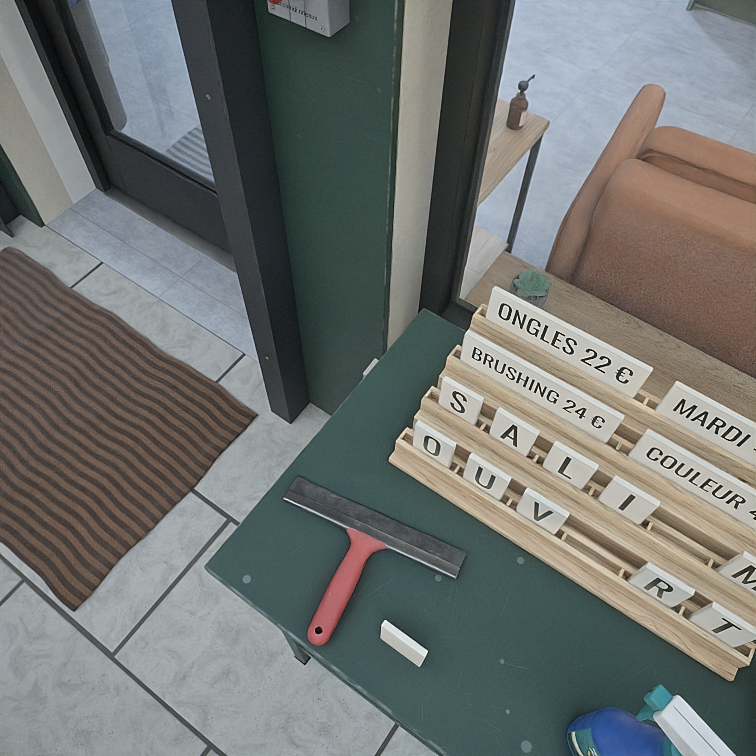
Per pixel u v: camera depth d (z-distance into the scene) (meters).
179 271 2.090
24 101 1.899
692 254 1.311
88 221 2.200
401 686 0.771
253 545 0.858
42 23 1.774
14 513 1.651
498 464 0.879
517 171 2.365
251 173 1.092
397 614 0.815
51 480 1.701
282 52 0.935
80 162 2.175
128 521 1.647
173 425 1.793
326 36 0.866
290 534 0.867
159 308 2.012
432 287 1.355
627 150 1.533
